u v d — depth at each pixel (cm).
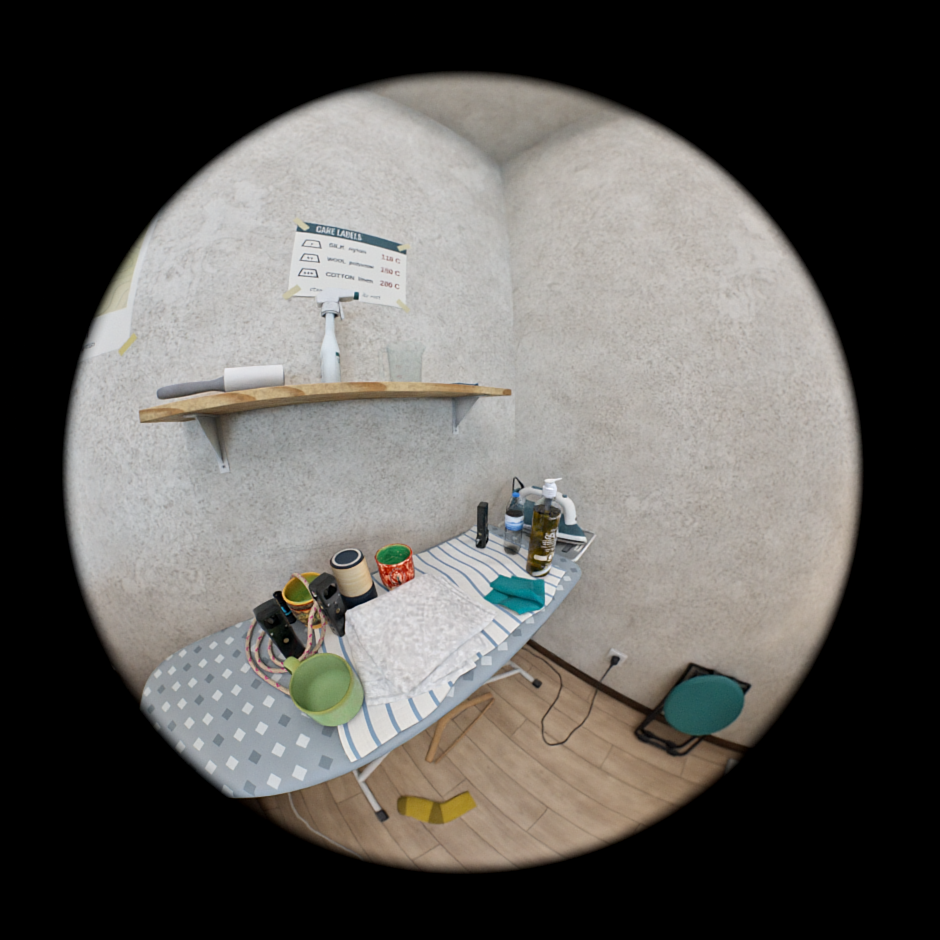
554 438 78.1
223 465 31.5
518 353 81.2
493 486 88.9
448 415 67.7
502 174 54.9
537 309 69.8
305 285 33.8
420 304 53.2
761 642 24.3
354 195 31.0
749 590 31.2
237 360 29.7
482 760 50.0
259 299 28.8
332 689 22.6
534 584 46.8
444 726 64.7
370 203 34.4
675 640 48.7
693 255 27.6
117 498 14.9
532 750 52.0
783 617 20.3
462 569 53.9
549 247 57.5
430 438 65.1
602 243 44.6
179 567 25.4
